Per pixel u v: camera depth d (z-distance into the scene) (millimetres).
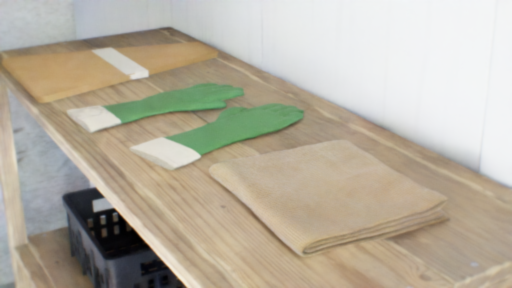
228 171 991
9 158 1699
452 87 1051
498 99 981
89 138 1160
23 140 2620
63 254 1738
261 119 1198
